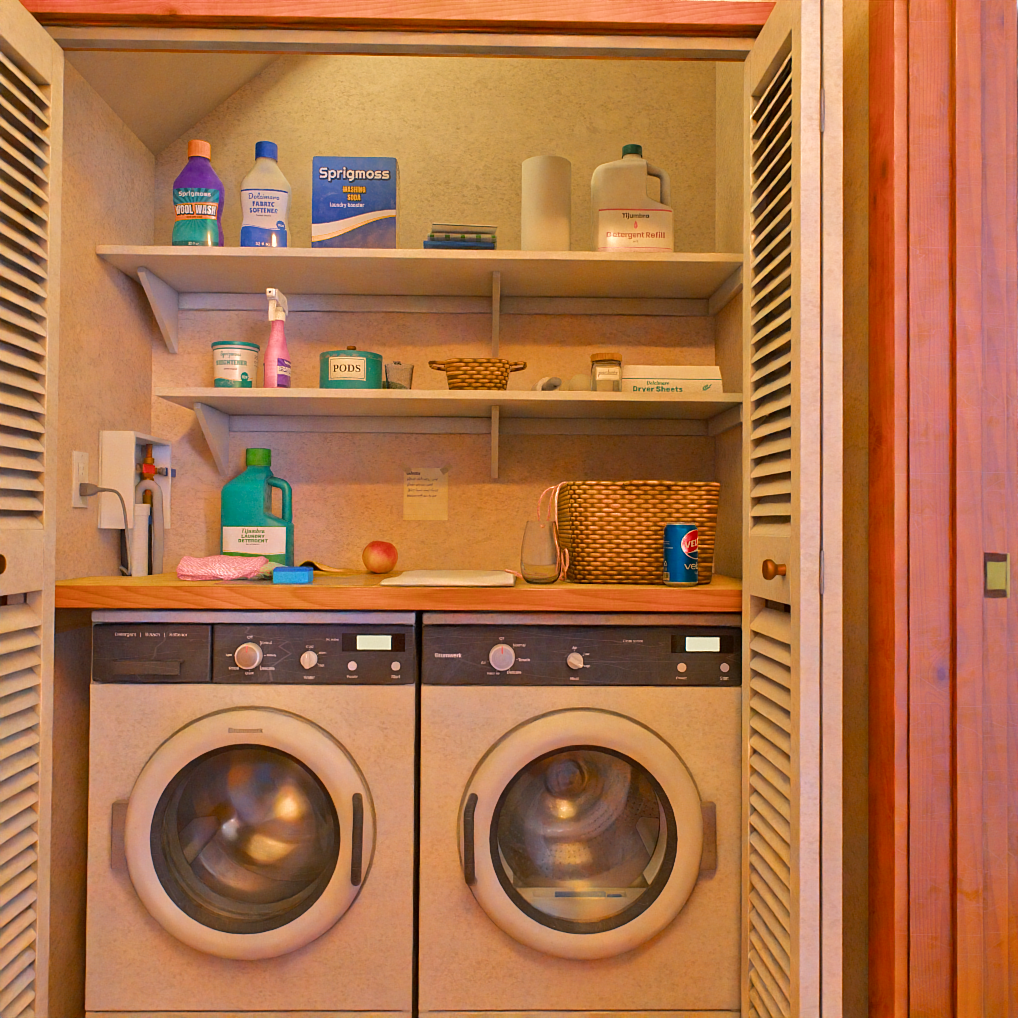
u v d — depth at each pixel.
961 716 1.299
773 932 1.501
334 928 1.818
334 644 1.824
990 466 1.317
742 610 1.693
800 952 1.369
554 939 1.779
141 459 2.354
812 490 1.382
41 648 1.627
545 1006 1.822
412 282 2.314
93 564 2.095
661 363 2.469
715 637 1.837
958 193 1.313
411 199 2.465
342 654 1.824
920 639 1.311
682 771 1.799
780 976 1.474
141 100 2.223
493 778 1.782
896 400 1.322
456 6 1.646
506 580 1.787
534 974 1.823
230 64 2.345
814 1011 1.367
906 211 1.327
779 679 1.480
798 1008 1.371
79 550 2.023
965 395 1.307
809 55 1.394
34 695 1.616
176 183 2.190
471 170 2.470
